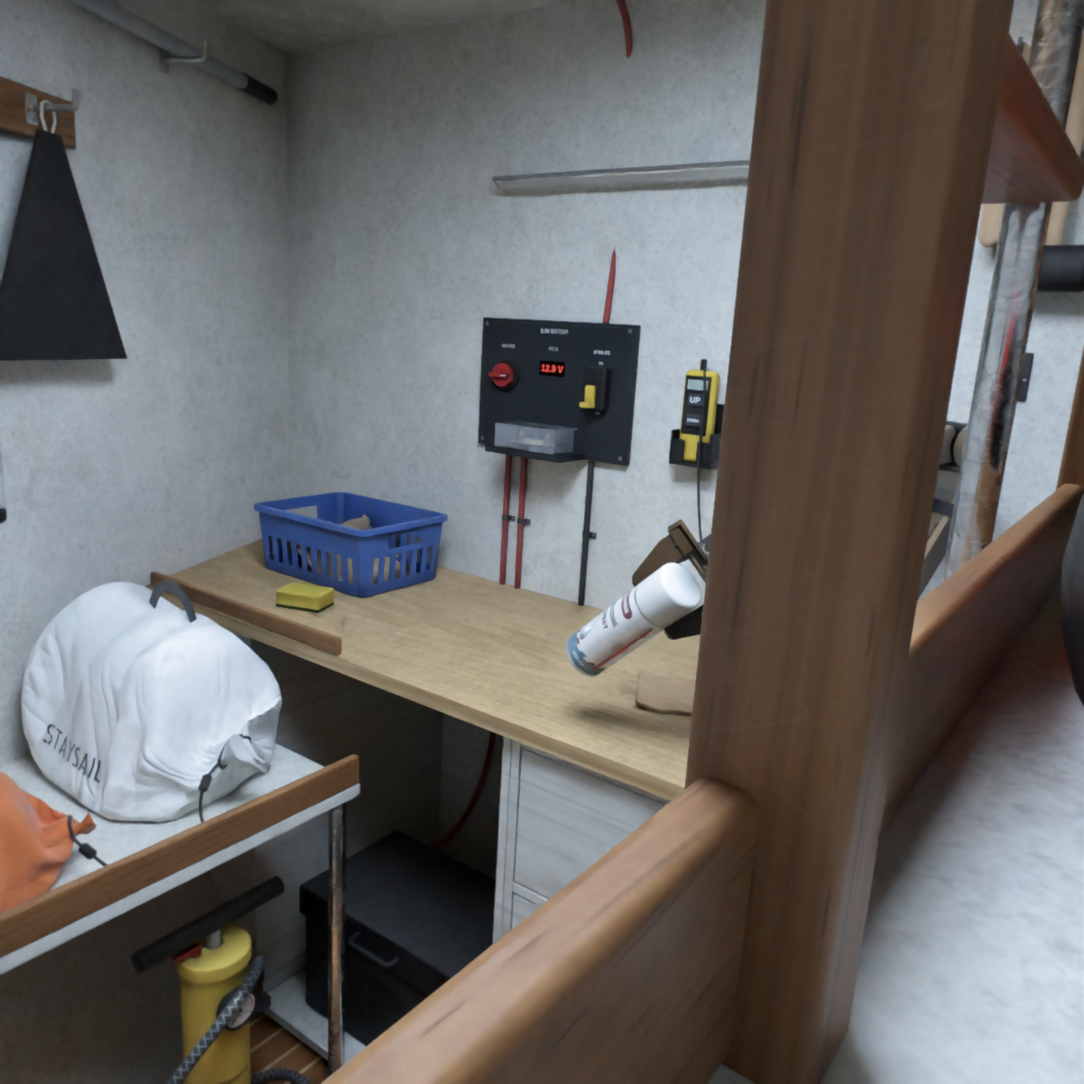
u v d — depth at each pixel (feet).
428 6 5.466
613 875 0.452
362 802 6.193
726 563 0.531
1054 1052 0.615
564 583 5.895
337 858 4.675
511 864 4.202
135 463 5.463
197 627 4.444
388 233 6.344
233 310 6.341
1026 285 1.886
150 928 5.248
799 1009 0.548
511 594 5.943
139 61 5.127
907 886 0.797
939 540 3.868
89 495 5.095
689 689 4.455
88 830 3.839
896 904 0.770
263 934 5.664
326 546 5.734
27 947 3.362
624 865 0.462
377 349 6.583
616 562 5.629
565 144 5.389
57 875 3.699
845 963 0.575
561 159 5.421
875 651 0.495
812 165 0.467
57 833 3.766
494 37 5.571
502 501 6.101
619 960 0.415
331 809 4.615
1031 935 0.739
